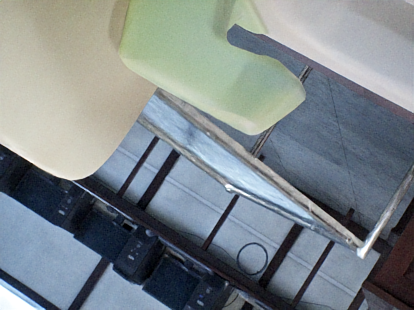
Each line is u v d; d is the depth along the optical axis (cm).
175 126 240.5
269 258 794.8
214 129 210.9
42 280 820.8
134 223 785.9
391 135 474.8
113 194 765.1
